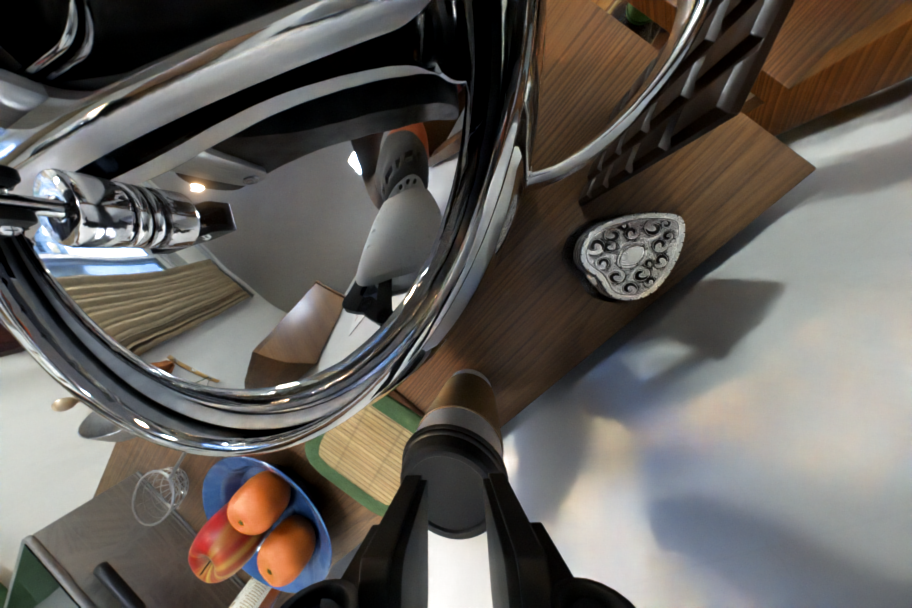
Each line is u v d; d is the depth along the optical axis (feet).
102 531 1.103
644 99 0.207
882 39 0.444
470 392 0.565
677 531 0.311
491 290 0.678
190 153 0.181
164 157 0.188
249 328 0.213
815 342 0.334
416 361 0.201
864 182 0.437
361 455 0.862
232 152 0.174
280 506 0.905
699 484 0.326
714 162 0.517
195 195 0.188
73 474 2.629
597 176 0.492
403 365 0.170
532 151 0.179
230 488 1.046
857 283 0.343
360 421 0.836
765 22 0.198
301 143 0.164
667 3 0.612
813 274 0.397
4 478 2.371
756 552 0.253
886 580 0.195
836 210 0.442
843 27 0.546
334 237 0.179
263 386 0.242
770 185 0.502
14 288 0.312
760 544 0.254
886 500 0.218
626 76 0.526
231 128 0.170
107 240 0.185
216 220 0.188
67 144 0.172
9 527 2.217
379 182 0.168
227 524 0.901
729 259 0.561
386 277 0.189
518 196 0.180
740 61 0.216
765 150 0.494
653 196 0.552
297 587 0.986
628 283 0.515
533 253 0.635
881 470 0.230
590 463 0.476
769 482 0.279
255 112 0.165
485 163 0.179
